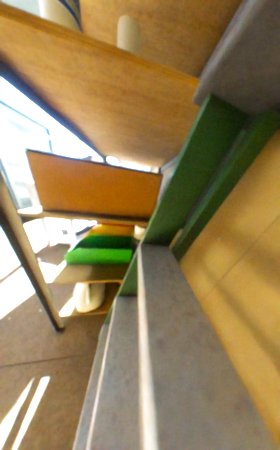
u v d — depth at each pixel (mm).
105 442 148
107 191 294
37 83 237
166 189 187
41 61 188
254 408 70
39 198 276
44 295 412
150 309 112
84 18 340
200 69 431
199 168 176
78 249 468
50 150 2378
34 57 184
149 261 186
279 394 126
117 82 206
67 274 449
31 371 433
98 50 161
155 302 120
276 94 117
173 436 55
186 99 221
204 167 176
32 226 1559
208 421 62
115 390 186
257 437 61
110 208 320
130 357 226
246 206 196
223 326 202
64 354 486
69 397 393
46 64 192
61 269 468
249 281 173
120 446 148
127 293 342
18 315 592
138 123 330
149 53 404
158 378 72
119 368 209
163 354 83
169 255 220
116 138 464
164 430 56
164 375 73
